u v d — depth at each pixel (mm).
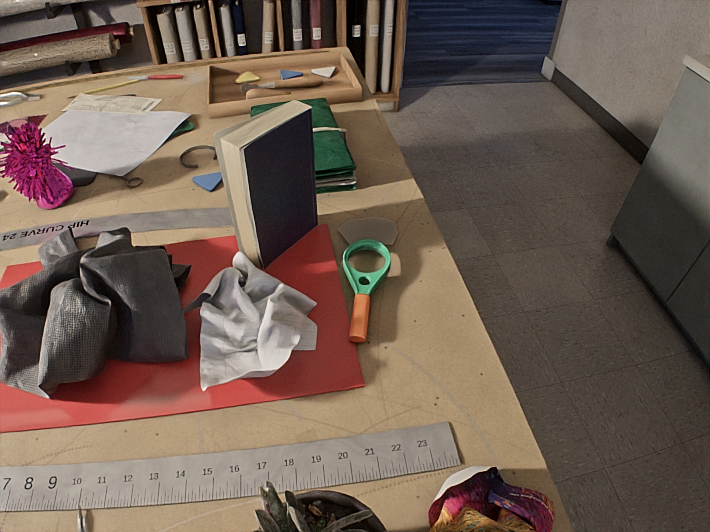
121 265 448
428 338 515
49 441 422
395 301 552
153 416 445
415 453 422
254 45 2564
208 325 493
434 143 2473
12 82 2419
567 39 2829
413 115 2688
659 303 1697
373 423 445
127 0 2266
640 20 2181
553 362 1523
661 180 1536
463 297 556
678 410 1379
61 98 950
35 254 607
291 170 538
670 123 1450
